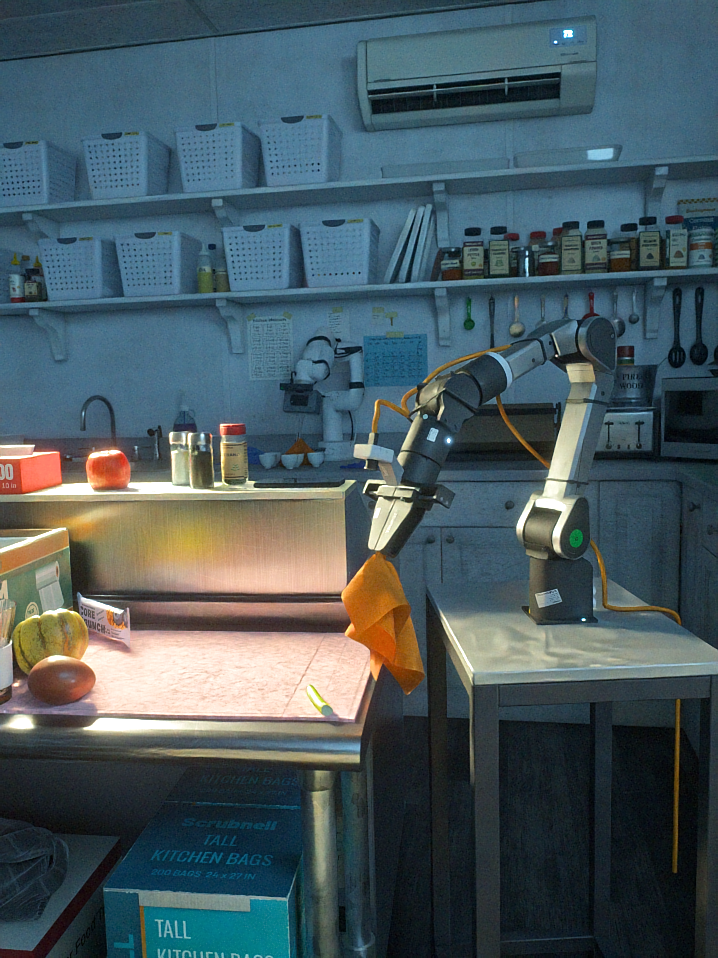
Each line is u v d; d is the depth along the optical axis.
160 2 3.159
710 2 3.109
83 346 3.731
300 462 3.127
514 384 3.397
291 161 3.202
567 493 1.174
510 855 2.108
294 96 3.434
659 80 3.172
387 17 3.326
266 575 1.369
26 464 1.427
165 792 1.434
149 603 1.359
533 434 3.134
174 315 3.636
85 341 3.727
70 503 1.397
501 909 1.891
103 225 3.650
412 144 3.368
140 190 3.333
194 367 3.646
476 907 1.014
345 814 1.285
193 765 0.919
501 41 3.057
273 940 0.955
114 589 1.405
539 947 1.484
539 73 3.048
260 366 3.587
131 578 1.399
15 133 3.678
